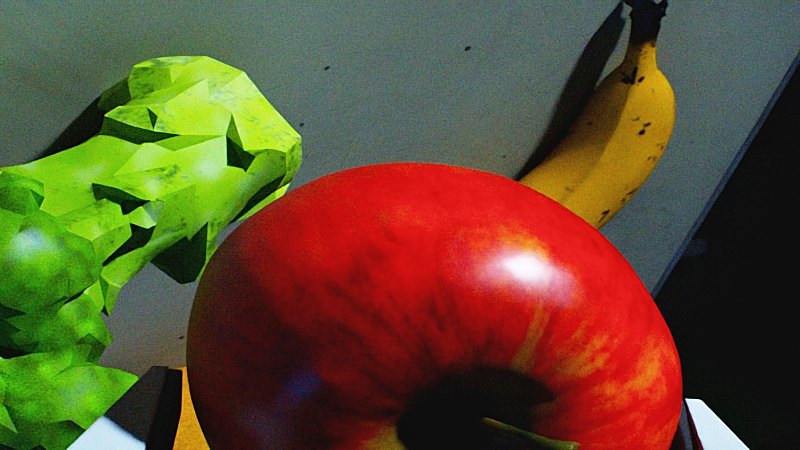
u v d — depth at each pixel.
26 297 0.353
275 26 0.486
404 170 0.214
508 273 0.197
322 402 0.195
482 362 0.195
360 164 0.555
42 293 0.354
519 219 0.204
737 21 0.602
